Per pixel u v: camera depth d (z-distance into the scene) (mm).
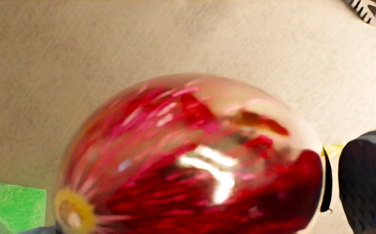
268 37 365
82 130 93
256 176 87
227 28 366
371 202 112
